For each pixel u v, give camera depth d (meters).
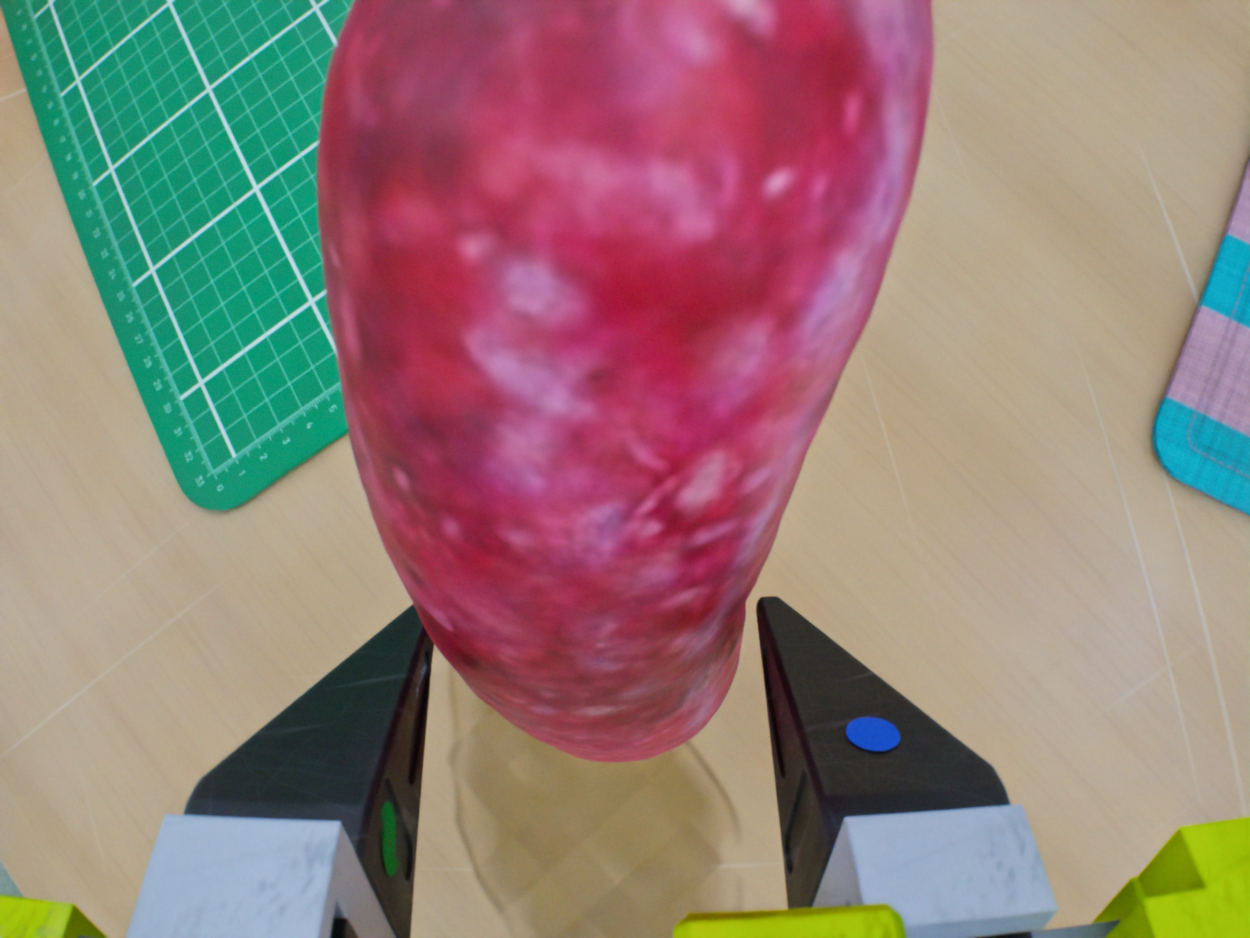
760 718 0.255
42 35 0.325
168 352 0.299
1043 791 0.237
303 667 0.284
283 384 0.289
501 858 0.267
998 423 0.246
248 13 0.302
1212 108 0.237
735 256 0.064
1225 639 0.230
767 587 0.257
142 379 0.301
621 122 0.058
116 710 0.299
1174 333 0.237
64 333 0.313
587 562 0.091
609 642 0.107
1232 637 0.229
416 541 0.099
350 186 0.070
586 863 0.262
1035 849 0.098
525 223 0.063
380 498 0.100
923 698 0.246
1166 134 0.240
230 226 0.297
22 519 0.313
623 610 0.101
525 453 0.079
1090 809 0.234
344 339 0.084
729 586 0.110
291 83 0.296
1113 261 0.242
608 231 0.062
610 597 0.098
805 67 0.060
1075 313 0.243
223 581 0.292
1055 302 0.245
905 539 0.250
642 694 0.130
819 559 0.254
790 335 0.073
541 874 0.264
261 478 0.288
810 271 0.068
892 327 0.254
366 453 0.096
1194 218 0.237
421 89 0.061
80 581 0.305
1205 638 0.231
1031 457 0.244
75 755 0.302
